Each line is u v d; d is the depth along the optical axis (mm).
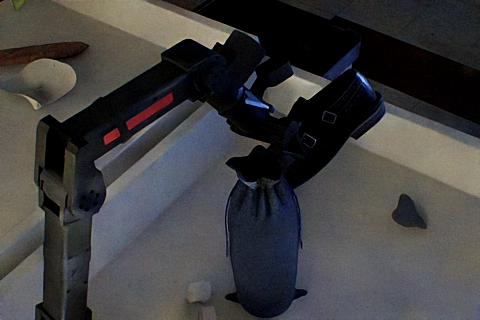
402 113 1506
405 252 1355
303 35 2106
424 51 3174
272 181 1042
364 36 3273
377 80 3050
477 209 1420
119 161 1470
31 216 1354
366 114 1246
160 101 1019
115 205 1381
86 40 1884
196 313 1283
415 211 1399
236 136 1591
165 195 1461
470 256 1341
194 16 1794
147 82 1018
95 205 994
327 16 3398
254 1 2154
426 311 1263
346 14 3402
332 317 1264
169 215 1447
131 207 1406
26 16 1977
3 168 1564
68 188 954
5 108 1706
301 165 1216
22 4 2021
